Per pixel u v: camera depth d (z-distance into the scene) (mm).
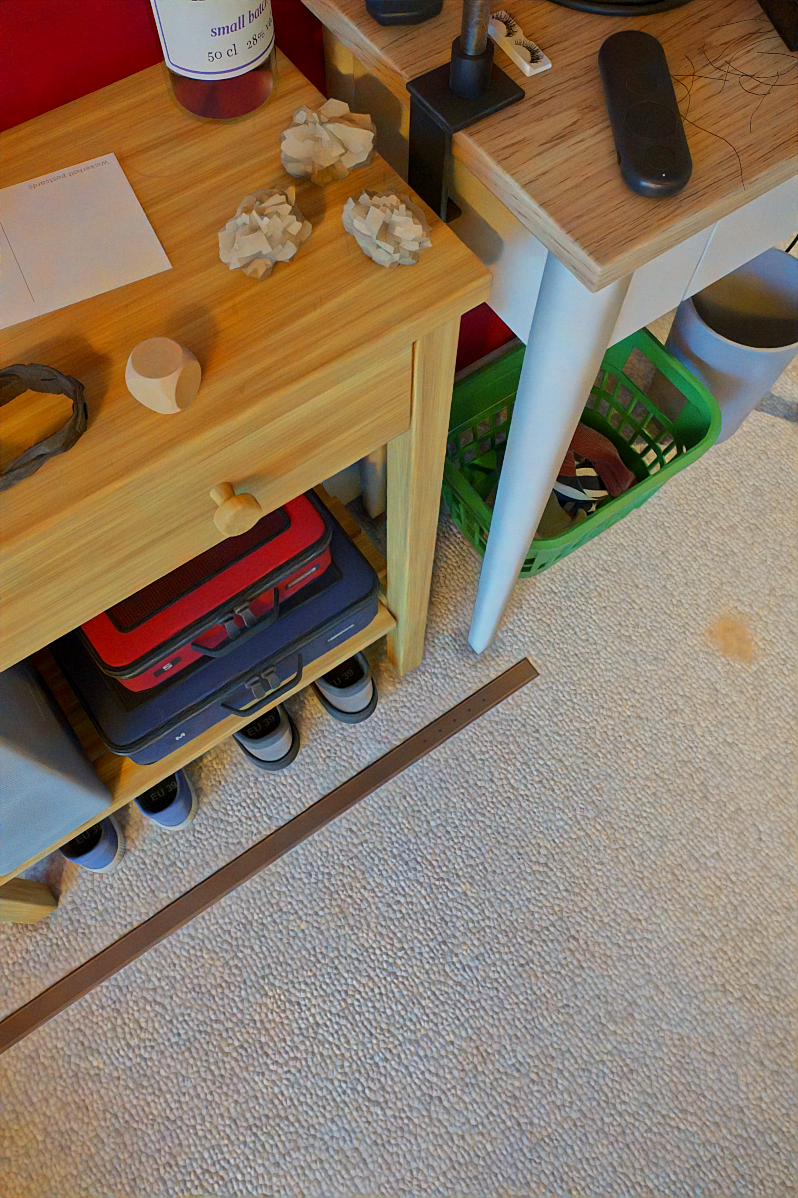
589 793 1129
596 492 1232
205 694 872
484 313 1134
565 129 529
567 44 558
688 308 1127
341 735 1156
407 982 1040
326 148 508
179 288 505
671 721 1167
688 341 1159
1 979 1039
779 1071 1007
